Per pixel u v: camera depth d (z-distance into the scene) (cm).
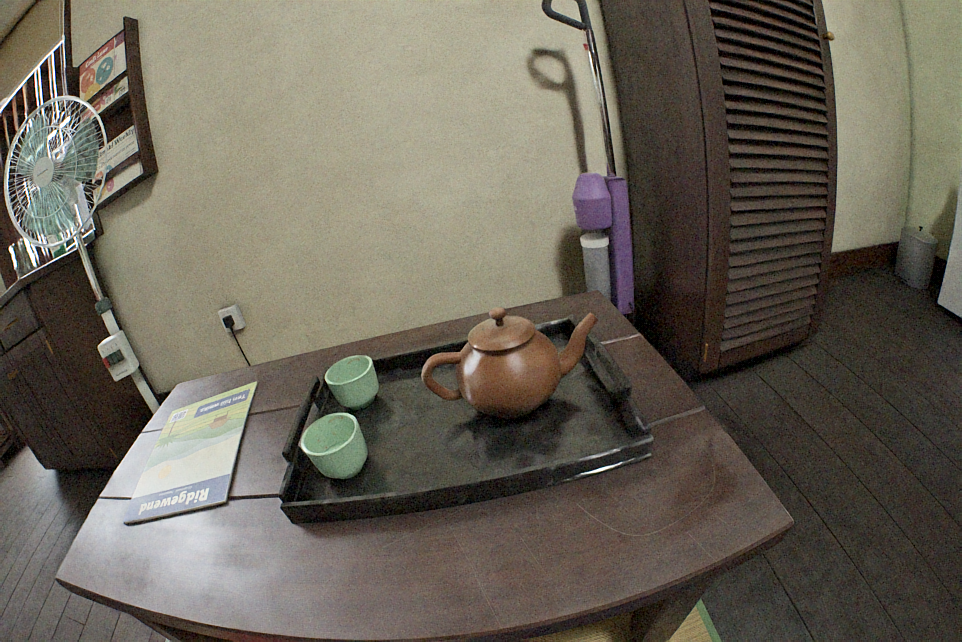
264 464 40.4
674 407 39.4
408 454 39.0
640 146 96.4
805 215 77.1
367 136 95.8
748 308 87.5
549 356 39.2
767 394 91.6
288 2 69.5
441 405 45.6
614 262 104.3
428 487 32.1
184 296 105.6
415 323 125.2
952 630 18.3
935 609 24.2
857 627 32.0
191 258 100.4
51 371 66.6
